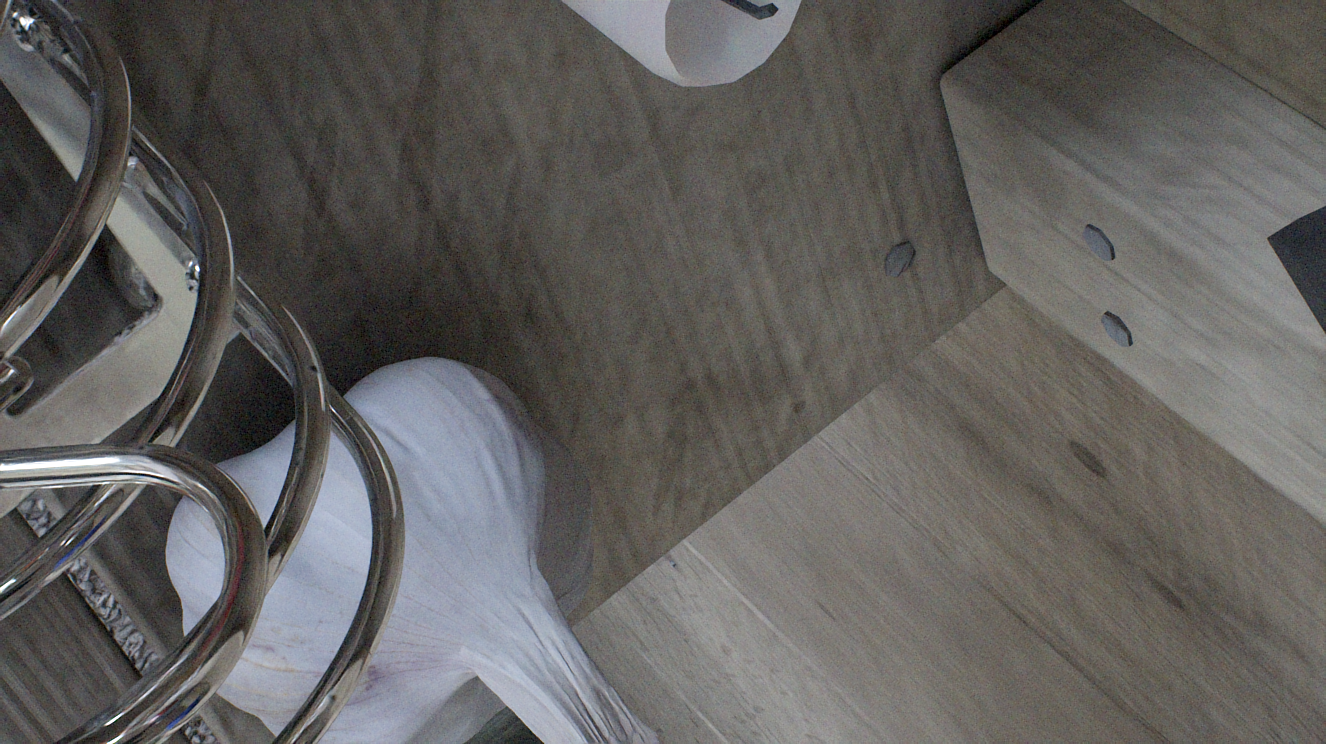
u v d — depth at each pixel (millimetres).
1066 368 687
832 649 1109
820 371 426
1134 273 385
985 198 415
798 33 380
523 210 365
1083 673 840
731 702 1385
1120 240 382
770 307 410
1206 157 377
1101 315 405
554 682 331
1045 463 746
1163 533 702
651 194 379
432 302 364
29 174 312
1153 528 706
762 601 1165
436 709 339
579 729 327
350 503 331
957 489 829
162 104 318
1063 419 712
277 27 322
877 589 986
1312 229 94
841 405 435
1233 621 700
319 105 333
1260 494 632
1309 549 629
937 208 422
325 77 331
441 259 360
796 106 388
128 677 368
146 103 316
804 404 428
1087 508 740
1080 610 802
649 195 379
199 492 199
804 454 953
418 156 348
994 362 729
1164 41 394
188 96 320
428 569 331
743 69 293
